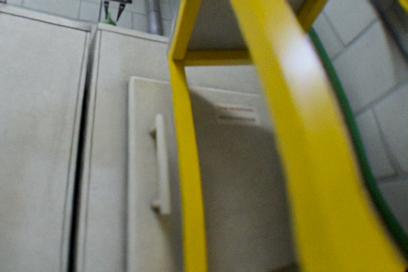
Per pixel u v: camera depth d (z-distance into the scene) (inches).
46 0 70.82
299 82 6.09
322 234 3.47
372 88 20.38
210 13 21.34
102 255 14.28
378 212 15.05
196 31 23.06
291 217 17.84
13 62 23.74
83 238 14.92
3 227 14.25
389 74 18.69
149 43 29.67
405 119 15.61
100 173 18.69
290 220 17.60
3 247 13.13
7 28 26.05
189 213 14.99
